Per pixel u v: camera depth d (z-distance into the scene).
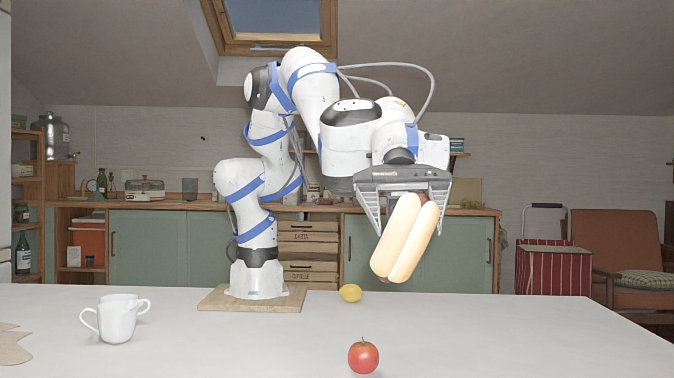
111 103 4.006
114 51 3.367
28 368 1.080
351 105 1.036
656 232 3.841
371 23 3.053
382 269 0.821
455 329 1.396
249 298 1.586
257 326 1.388
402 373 1.092
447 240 3.552
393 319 1.476
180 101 3.956
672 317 3.206
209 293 1.652
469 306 1.630
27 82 3.744
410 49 3.283
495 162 4.041
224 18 3.510
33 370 1.070
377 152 0.978
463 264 3.557
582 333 1.383
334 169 1.062
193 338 1.284
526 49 3.259
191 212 3.554
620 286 3.479
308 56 1.239
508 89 3.703
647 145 4.031
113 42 3.276
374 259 0.828
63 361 1.121
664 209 4.047
